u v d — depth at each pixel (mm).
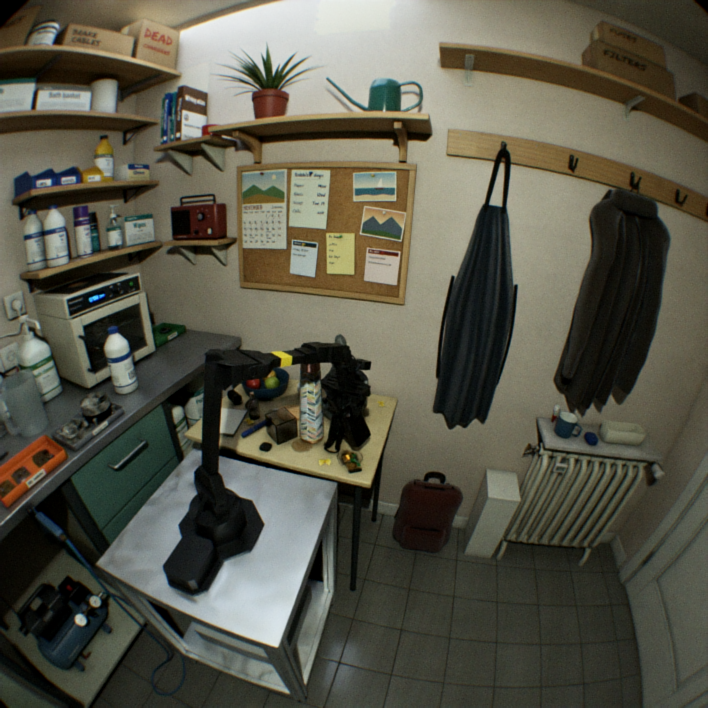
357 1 770
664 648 688
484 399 1227
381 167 1022
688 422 1065
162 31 796
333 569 1073
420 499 1372
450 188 1014
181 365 1172
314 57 904
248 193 1169
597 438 1092
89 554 996
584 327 942
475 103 870
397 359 1323
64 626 651
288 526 773
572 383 1101
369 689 898
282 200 1153
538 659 951
